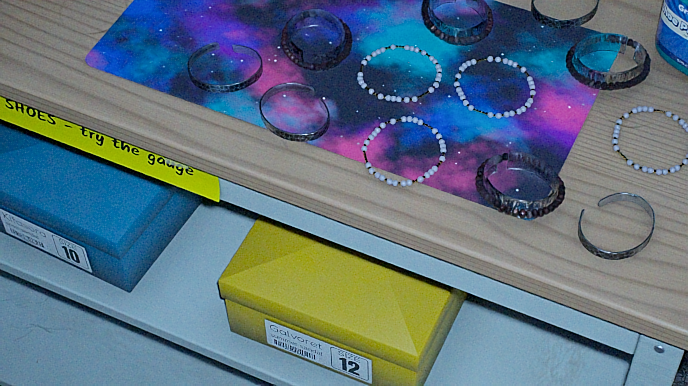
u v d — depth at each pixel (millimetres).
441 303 1226
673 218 969
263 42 1100
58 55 1100
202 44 1100
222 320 1336
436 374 1288
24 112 1132
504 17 1113
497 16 1114
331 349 1253
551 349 1303
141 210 1309
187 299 1354
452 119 1037
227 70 1079
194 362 1687
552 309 985
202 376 1673
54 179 1339
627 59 1080
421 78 1067
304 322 1235
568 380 1280
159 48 1098
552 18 1110
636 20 1110
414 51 1086
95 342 1711
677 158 1007
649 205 966
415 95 1055
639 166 1000
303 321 1235
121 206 1313
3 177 1342
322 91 1061
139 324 1347
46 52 1102
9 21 1129
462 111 1042
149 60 1089
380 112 1044
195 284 1367
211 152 1024
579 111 1039
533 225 968
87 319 1735
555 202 961
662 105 1045
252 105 1052
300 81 1069
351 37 1084
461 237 962
